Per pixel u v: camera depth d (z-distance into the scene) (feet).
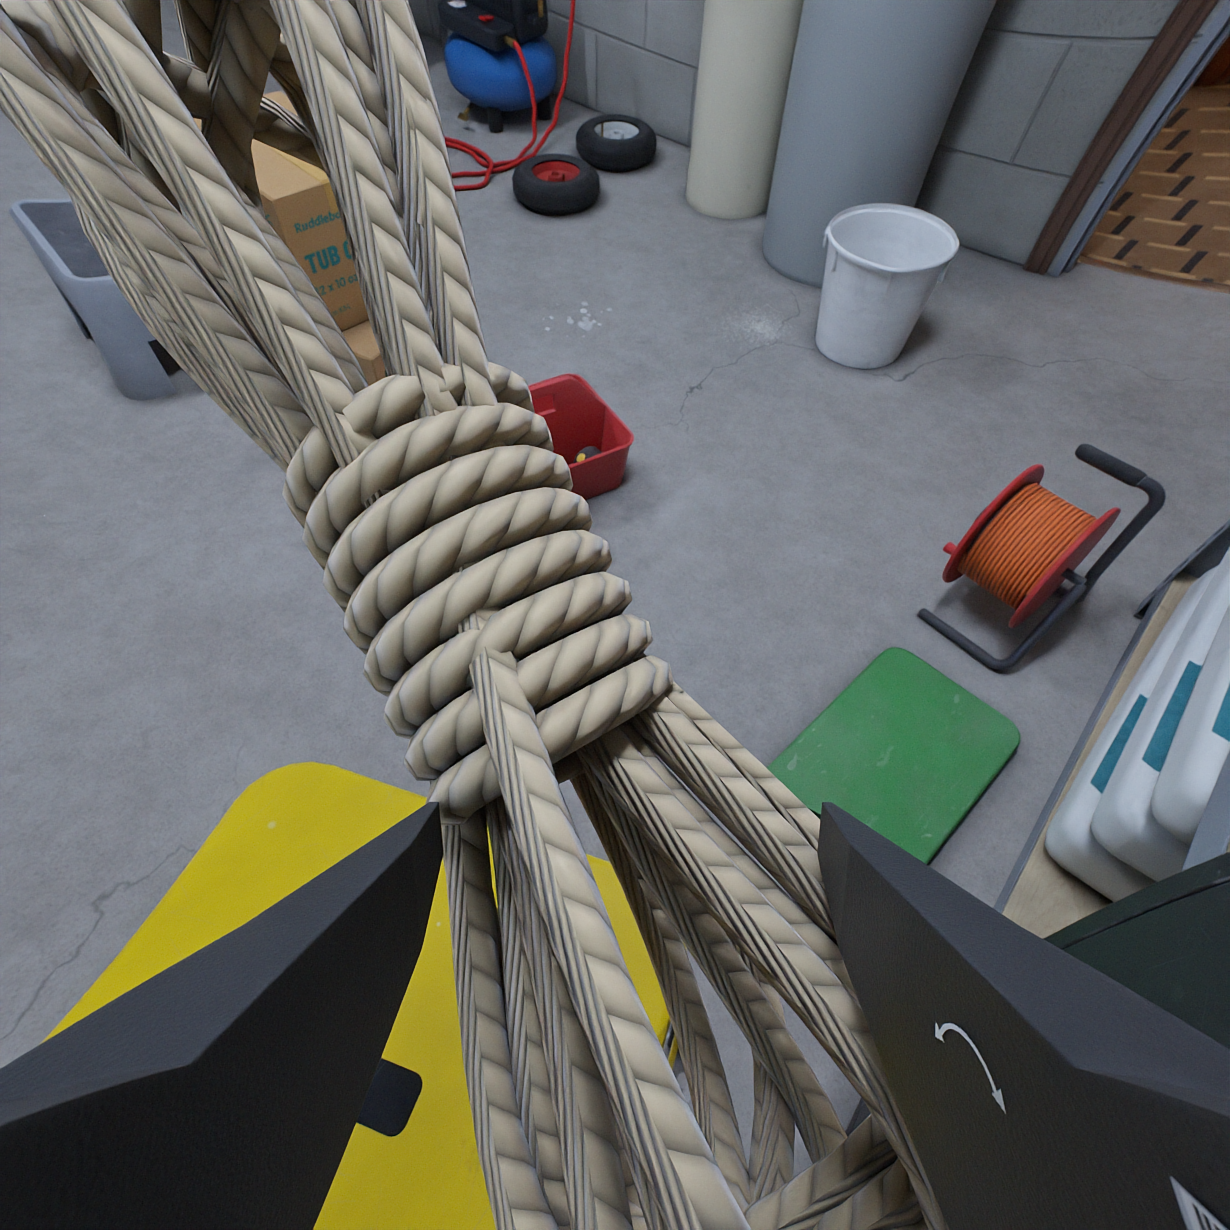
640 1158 0.297
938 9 5.212
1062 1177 0.229
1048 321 6.410
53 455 5.033
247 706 3.965
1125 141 6.140
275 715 3.938
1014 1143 0.246
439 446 0.401
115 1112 0.197
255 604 4.367
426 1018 1.217
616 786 0.404
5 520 4.679
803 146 5.956
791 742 3.938
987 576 4.091
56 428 5.187
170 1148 0.216
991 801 3.781
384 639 0.399
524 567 0.394
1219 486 5.217
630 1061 0.304
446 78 9.060
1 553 4.526
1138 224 7.312
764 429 5.474
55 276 5.188
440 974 1.256
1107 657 4.339
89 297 4.965
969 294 6.644
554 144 8.201
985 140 6.582
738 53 6.378
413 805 1.429
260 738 3.857
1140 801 2.736
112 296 4.997
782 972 0.372
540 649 0.413
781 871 0.404
